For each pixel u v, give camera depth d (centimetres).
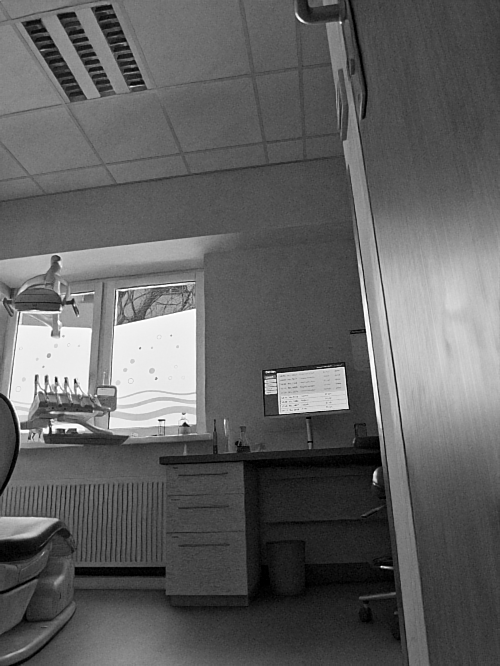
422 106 28.8
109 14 243.6
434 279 29.9
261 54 267.6
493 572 22.8
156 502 302.5
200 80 283.5
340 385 294.1
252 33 254.6
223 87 289.2
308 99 300.5
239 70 277.6
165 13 241.3
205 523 245.2
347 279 350.2
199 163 355.7
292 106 305.7
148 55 265.1
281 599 247.4
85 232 366.2
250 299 356.4
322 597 247.7
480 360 22.9
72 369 385.0
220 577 235.9
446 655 33.0
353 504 291.5
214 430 308.7
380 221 47.9
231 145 338.6
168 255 374.6
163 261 383.6
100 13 243.9
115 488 309.2
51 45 257.6
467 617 27.5
